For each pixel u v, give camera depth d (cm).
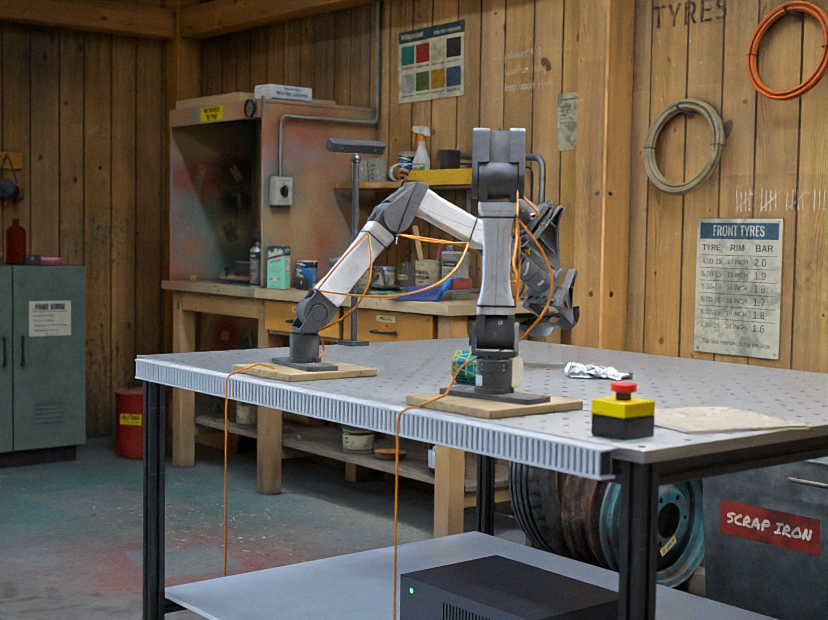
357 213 330.4
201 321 675.9
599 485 387.5
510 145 215.7
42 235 636.3
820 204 382.8
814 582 314.5
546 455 188.4
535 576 271.8
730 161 407.9
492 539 358.5
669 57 426.1
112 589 383.8
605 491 375.5
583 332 440.9
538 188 457.4
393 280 523.5
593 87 434.3
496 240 215.6
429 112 524.4
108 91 654.3
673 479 183.7
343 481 554.3
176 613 360.9
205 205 589.8
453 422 204.7
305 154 529.8
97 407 660.5
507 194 214.9
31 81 628.1
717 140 405.0
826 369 382.7
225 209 596.6
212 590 303.6
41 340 573.9
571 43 461.0
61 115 639.0
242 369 256.6
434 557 337.6
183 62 661.6
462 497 436.9
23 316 567.9
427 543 352.7
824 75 380.6
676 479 184.1
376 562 331.6
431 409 215.4
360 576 318.0
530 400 210.8
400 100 538.2
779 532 321.6
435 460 437.5
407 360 296.4
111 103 656.0
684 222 423.0
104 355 661.4
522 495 386.5
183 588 304.9
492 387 216.4
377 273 522.8
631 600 181.4
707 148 414.9
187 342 578.1
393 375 265.2
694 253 420.1
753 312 401.7
